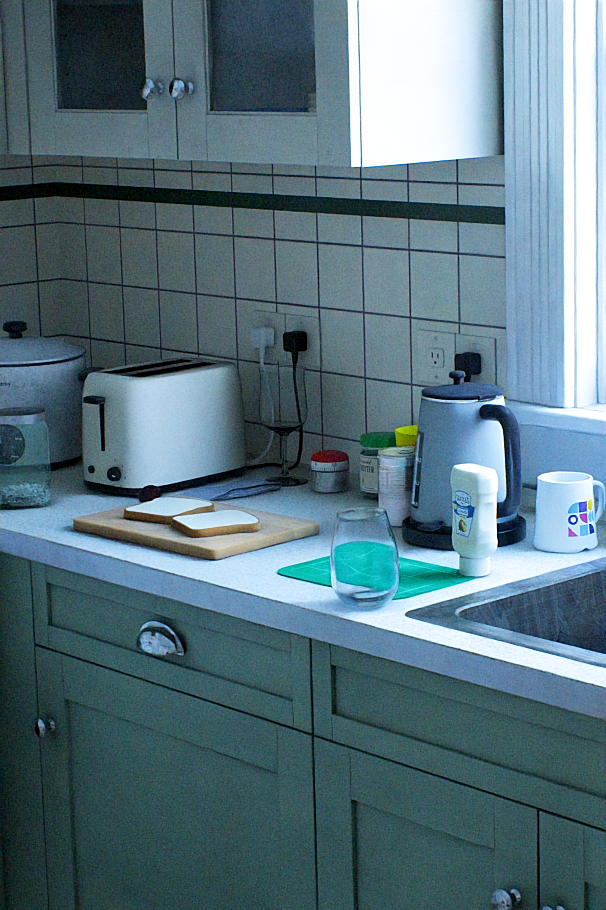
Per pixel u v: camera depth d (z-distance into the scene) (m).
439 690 2.690
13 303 4.097
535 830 2.601
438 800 2.722
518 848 2.627
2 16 3.629
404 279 3.462
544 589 2.887
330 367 3.625
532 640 2.624
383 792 2.797
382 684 2.779
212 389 3.573
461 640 2.641
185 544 3.107
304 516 3.338
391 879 2.823
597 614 2.962
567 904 2.580
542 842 2.595
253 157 3.211
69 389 3.746
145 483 3.500
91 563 3.155
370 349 3.546
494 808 2.648
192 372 3.547
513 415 3.039
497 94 3.233
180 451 3.534
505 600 2.838
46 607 3.317
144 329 3.990
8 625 3.404
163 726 3.136
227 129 3.246
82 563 3.172
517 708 2.593
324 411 3.653
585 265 3.209
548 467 3.275
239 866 3.063
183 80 3.272
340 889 2.891
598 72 3.168
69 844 3.367
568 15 3.122
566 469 3.249
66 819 3.363
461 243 3.356
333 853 2.891
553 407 3.243
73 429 3.764
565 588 2.915
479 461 3.088
